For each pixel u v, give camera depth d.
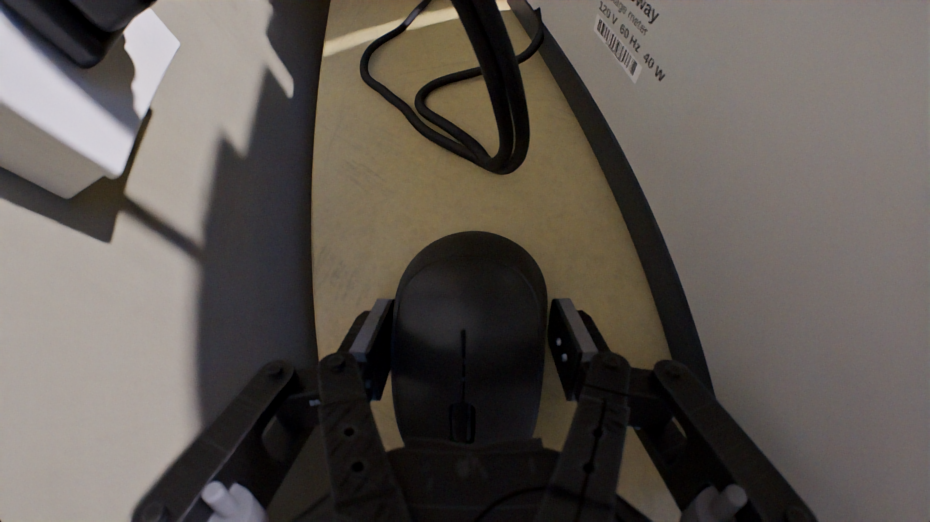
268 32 0.215
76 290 0.062
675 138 0.090
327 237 0.164
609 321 0.136
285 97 0.241
